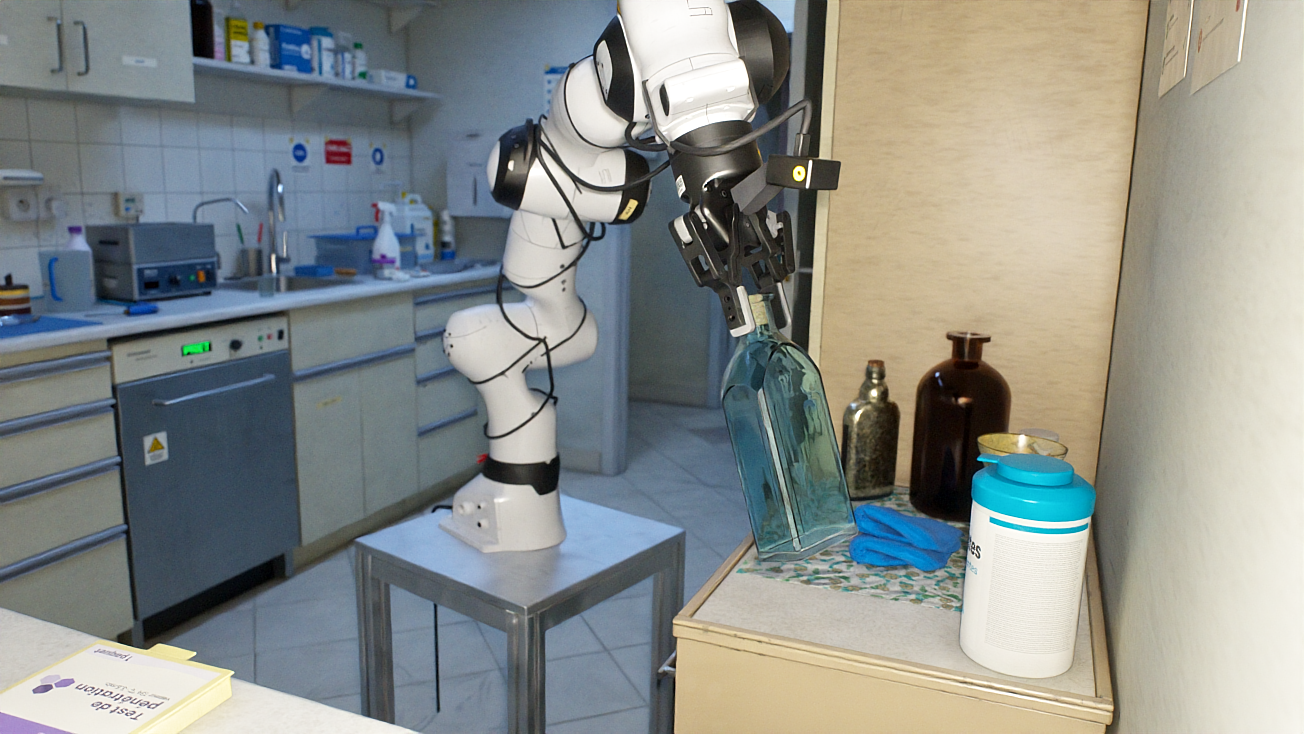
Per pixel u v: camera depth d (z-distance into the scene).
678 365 5.470
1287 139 0.430
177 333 2.492
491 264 4.052
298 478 2.963
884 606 1.000
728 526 3.575
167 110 3.068
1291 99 0.429
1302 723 0.323
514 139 1.206
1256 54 0.516
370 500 3.304
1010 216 1.304
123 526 2.376
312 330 2.959
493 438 1.492
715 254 0.754
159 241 2.679
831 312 1.422
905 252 1.366
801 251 2.880
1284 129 0.437
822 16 2.916
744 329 0.768
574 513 1.682
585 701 2.346
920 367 1.386
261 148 3.457
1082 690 0.836
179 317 2.465
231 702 0.668
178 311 2.528
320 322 2.989
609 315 4.013
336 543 3.262
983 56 1.282
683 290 5.380
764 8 0.885
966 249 1.333
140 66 2.600
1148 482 0.787
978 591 0.871
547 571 1.430
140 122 2.980
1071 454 1.326
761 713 0.935
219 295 2.875
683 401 5.487
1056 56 1.248
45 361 2.155
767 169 0.741
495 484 1.514
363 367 3.202
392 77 3.850
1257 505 0.419
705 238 0.750
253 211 3.452
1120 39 1.216
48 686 0.645
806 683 0.911
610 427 4.104
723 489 4.006
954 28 1.290
